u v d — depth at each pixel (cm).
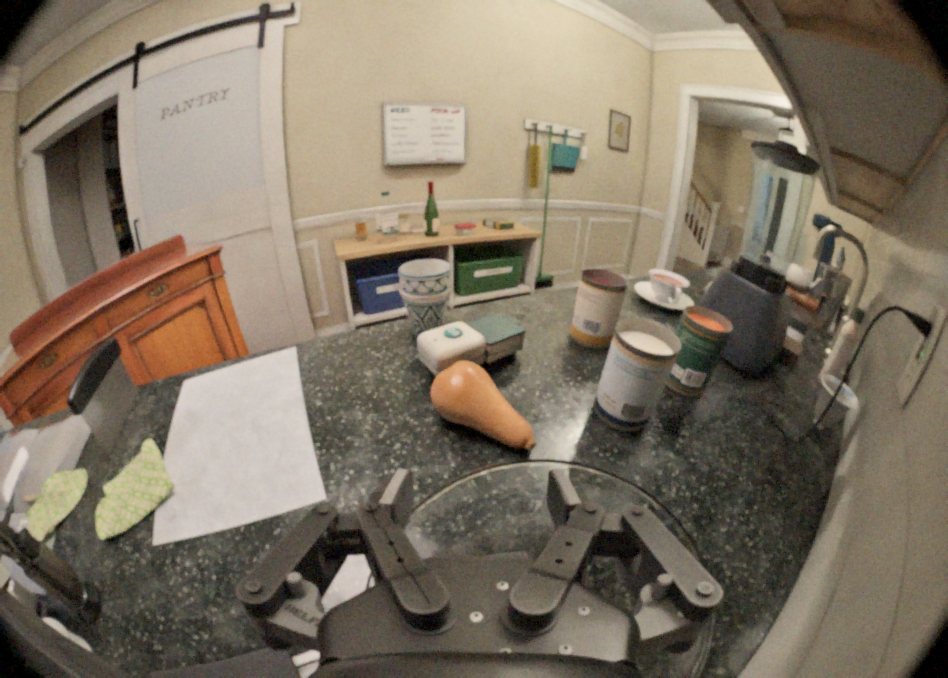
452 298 184.9
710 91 152.5
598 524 9.7
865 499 10.3
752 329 38.5
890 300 22.6
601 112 199.0
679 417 34.2
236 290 151.7
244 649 11.8
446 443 31.8
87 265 124.1
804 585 11.3
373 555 8.2
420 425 33.9
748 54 104.4
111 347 26.9
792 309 71.1
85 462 19.5
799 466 24.2
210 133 101.8
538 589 6.2
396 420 34.3
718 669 9.8
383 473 28.2
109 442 22.8
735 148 371.5
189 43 65.4
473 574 7.8
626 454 30.0
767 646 8.9
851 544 8.6
